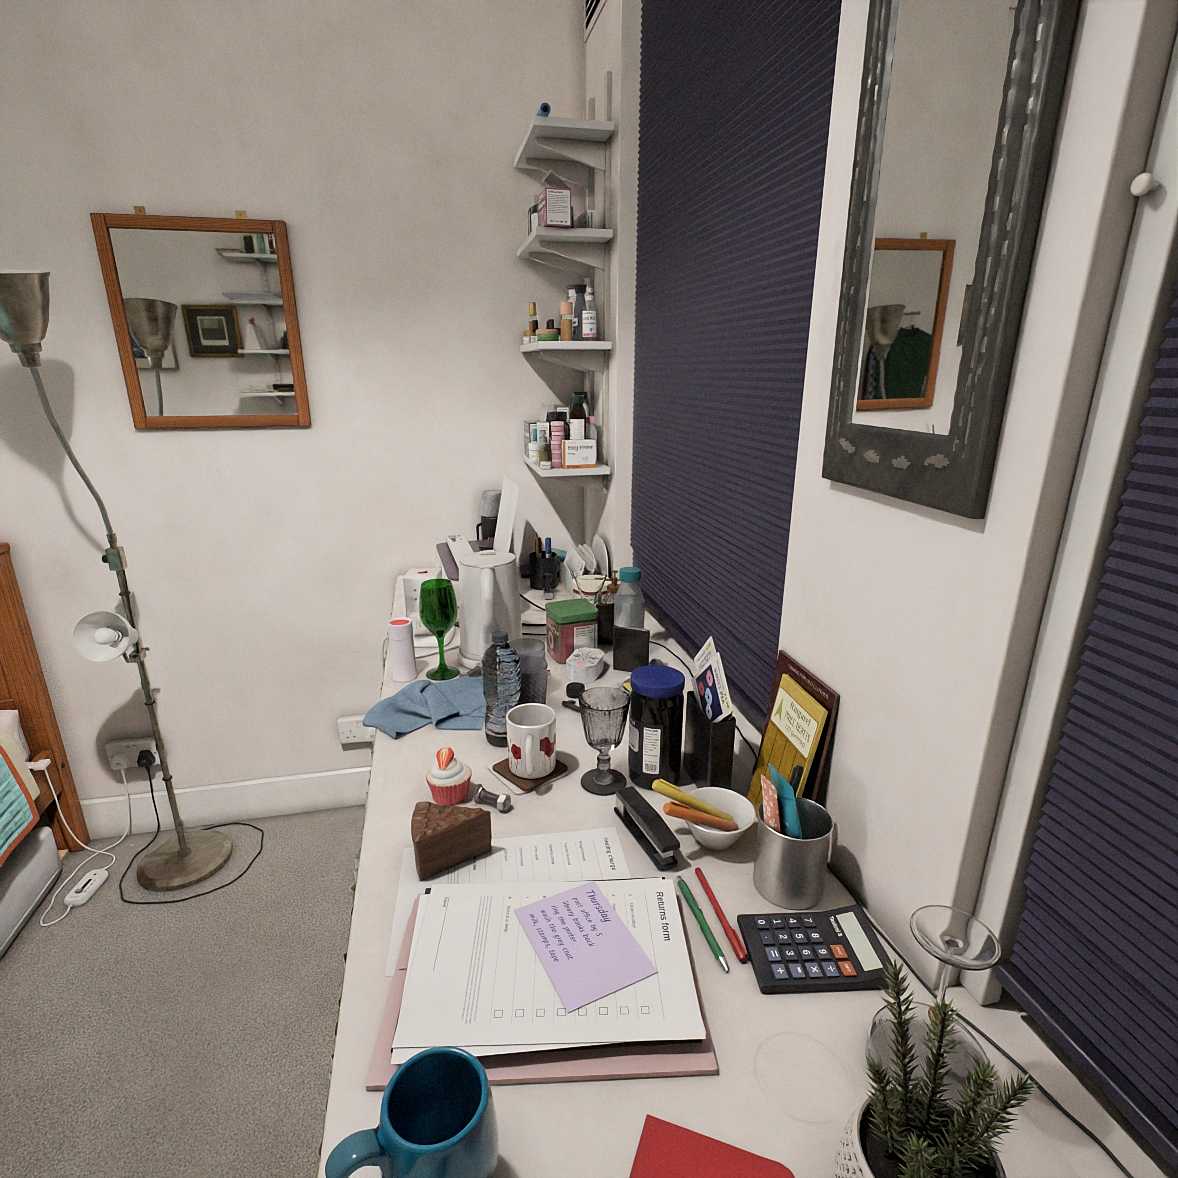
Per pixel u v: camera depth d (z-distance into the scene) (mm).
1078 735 575
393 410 2016
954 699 665
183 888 1998
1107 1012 578
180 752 2198
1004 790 648
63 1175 1287
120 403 1857
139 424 1864
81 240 1727
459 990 692
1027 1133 583
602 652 1474
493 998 684
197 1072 1475
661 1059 640
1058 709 589
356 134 1784
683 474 1437
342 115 1765
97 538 1949
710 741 995
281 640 2157
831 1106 605
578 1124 591
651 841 915
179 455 1929
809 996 711
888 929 795
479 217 1907
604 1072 628
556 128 1565
